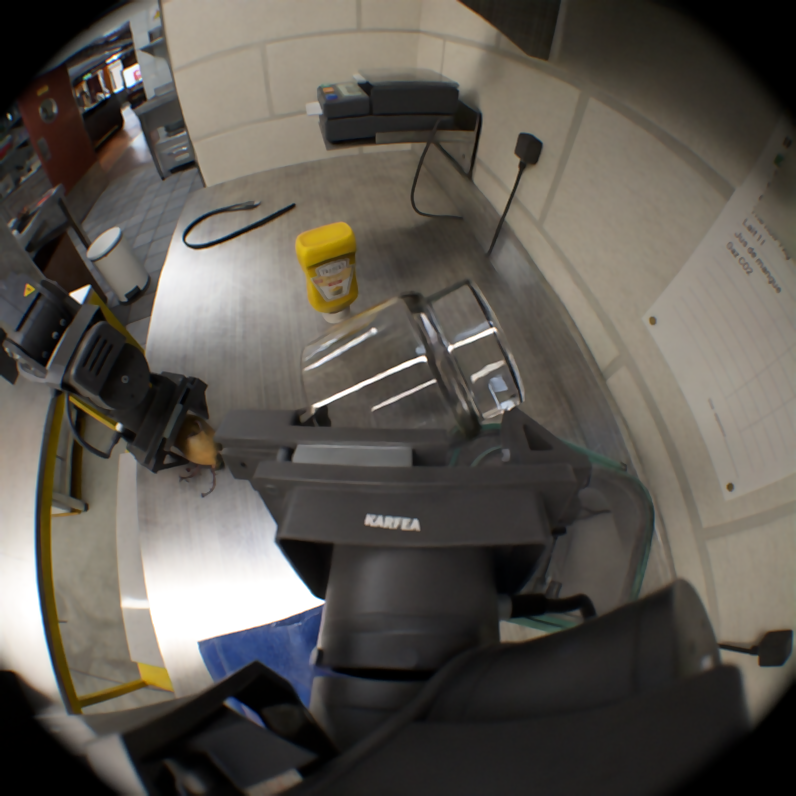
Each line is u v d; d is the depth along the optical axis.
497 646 0.062
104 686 0.713
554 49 0.229
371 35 0.481
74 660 0.725
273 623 0.302
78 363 0.178
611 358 0.361
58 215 1.965
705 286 0.206
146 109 1.619
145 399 0.288
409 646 0.068
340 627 0.077
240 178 0.687
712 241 0.182
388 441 0.114
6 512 0.271
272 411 0.128
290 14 0.376
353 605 0.081
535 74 0.286
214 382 0.435
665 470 0.298
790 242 0.103
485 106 0.425
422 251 0.561
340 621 0.079
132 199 2.269
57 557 0.962
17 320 0.152
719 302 0.195
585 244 0.351
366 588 0.083
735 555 0.190
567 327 0.403
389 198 0.636
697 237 0.197
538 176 0.387
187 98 0.483
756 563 0.161
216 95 0.512
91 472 1.188
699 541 0.245
